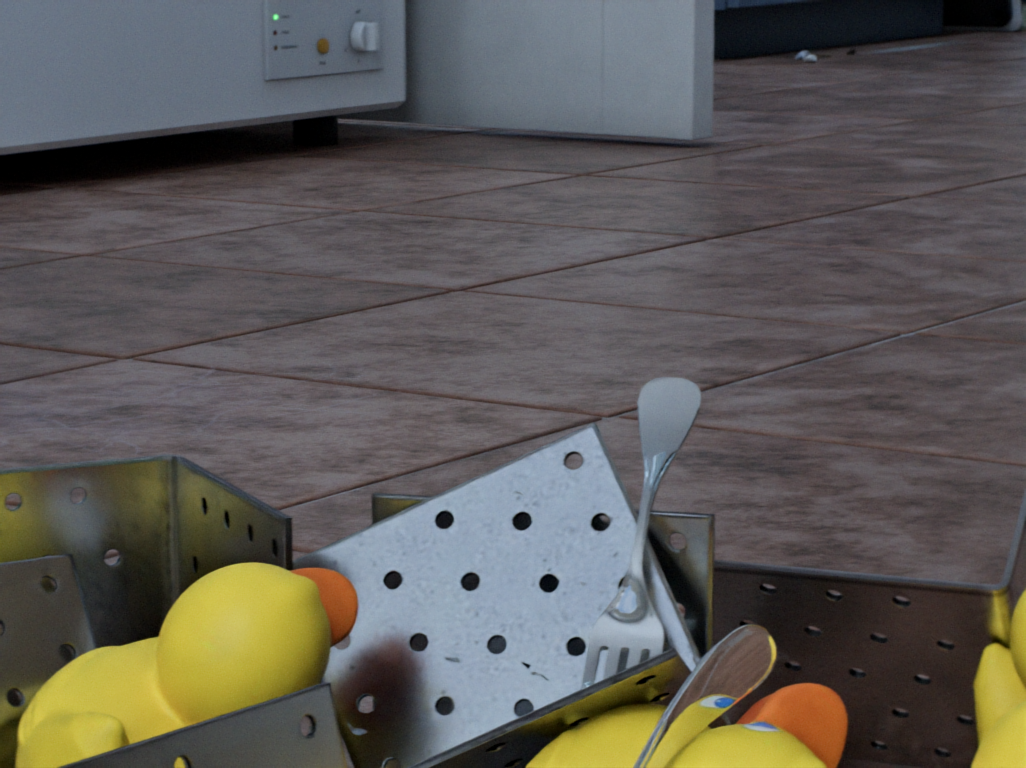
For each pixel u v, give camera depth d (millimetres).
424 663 842
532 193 2536
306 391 1608
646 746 691
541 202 2468
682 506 1318
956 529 1270
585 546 840
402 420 1524
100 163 2807
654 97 2923
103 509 910
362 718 842
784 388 1607
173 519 918
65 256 2157
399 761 836
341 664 848
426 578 849
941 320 1837
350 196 2522
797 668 918
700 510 1310
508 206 2441
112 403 1576
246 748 660
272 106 2805
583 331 1802
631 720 734
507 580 843
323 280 2025
